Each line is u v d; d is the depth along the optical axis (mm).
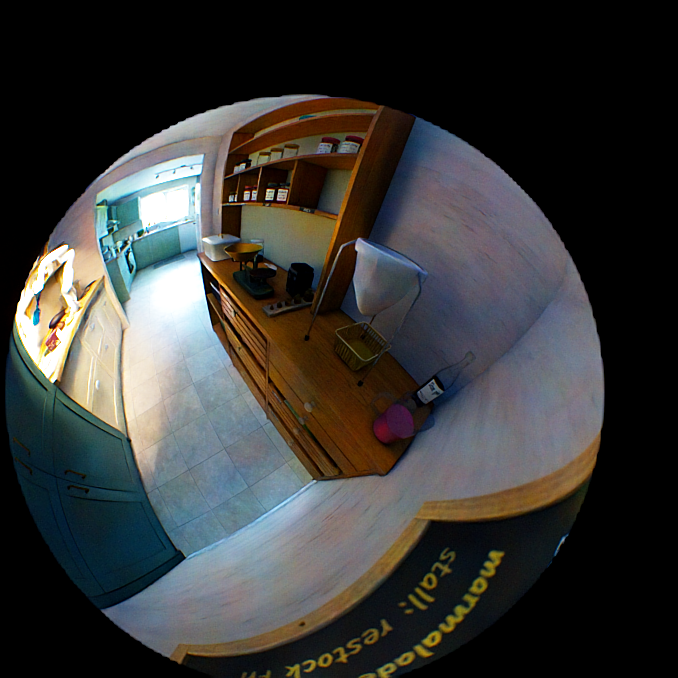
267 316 612
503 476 97
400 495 274
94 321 703
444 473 218
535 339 135
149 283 2082
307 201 429
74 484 203
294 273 608
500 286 201
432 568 76
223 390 1392
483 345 330
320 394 487
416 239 325
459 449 233
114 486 501
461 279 294
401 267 243
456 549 75
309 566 221
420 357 547
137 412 1099
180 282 2148
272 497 1070
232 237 809
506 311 220
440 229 245
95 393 640
